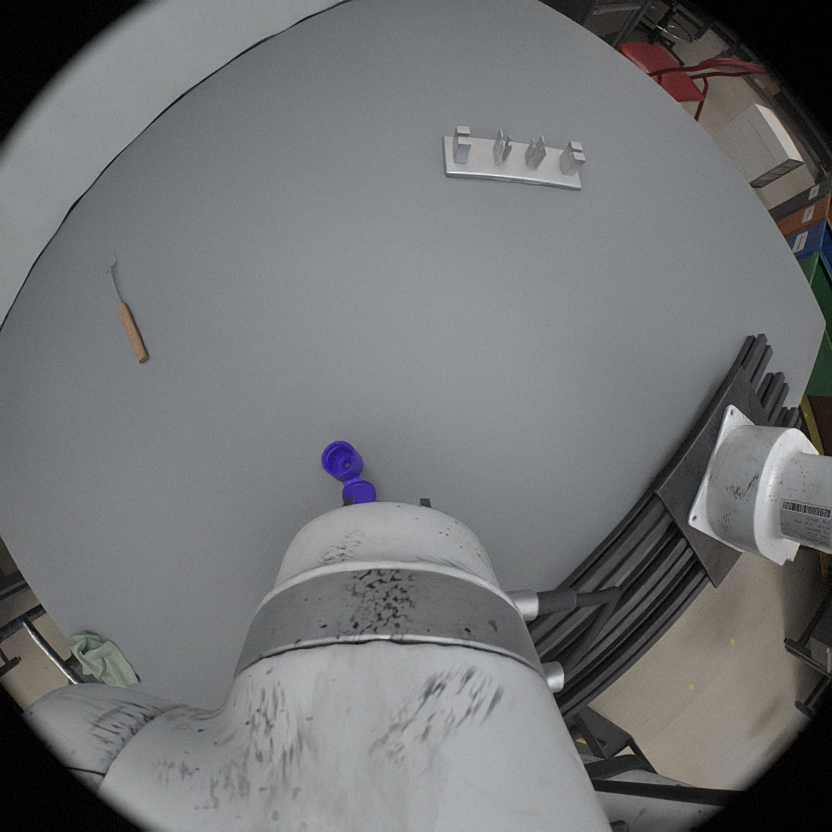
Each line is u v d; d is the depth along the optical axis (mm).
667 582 304
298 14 283
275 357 310
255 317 308
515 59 313
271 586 315
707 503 289
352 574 74
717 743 1360
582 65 317
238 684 54
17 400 291
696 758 1351
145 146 292
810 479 180
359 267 312
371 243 312
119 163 291
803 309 343
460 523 129
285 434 312
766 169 1008
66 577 300
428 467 319
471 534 126
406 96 308
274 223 307
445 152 305
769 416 312
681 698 1293
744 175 1177
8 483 291
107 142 259
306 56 300
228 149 300
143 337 302
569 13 715
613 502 329
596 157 320
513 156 308
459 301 317
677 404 331
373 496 307
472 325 318
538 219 319
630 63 321
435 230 314
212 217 303
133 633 307
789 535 198
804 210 828
